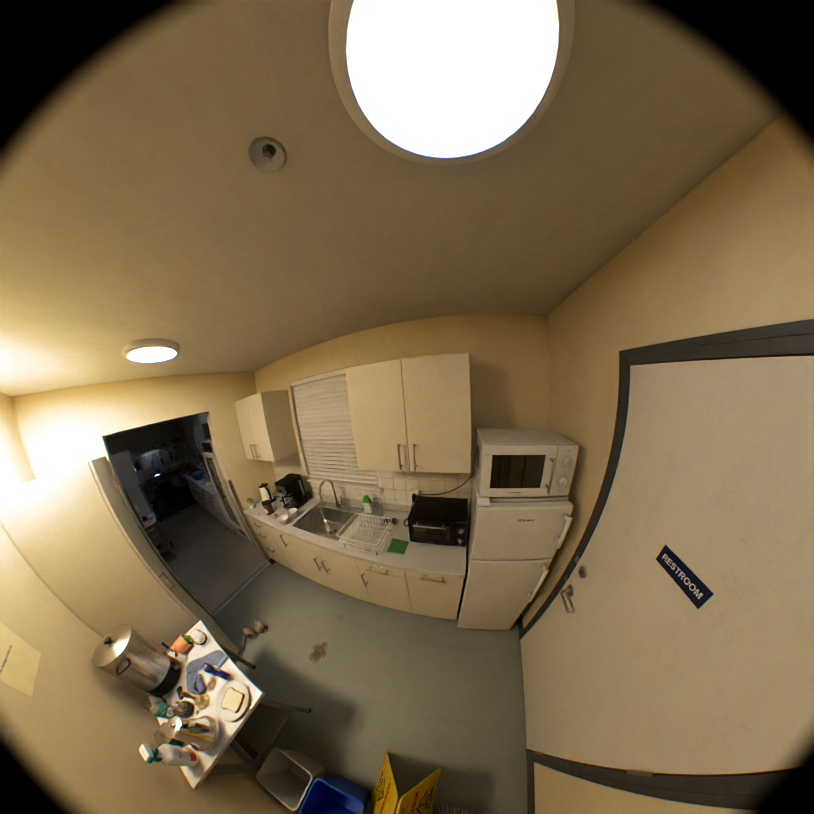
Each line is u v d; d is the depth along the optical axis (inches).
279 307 26.19
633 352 13.02
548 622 26.36
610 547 16.82
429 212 11.25
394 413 41.93
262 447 60.00
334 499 72.88
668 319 6.84
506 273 22.08
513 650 33.70
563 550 30.87
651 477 11.73
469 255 18.74
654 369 10.36
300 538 50.77
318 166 4.53
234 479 59.93
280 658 30.59
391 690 26.73
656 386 10.52
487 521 30.34
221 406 53.74
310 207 8.40
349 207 9.61
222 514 83.10
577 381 28.76
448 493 58.73
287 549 59.93
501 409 47.22
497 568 33.02
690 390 6.31
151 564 16.01
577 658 13.18
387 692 26.10
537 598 36.39
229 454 58.18
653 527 10.24
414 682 29.09
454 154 4.16
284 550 61.42
